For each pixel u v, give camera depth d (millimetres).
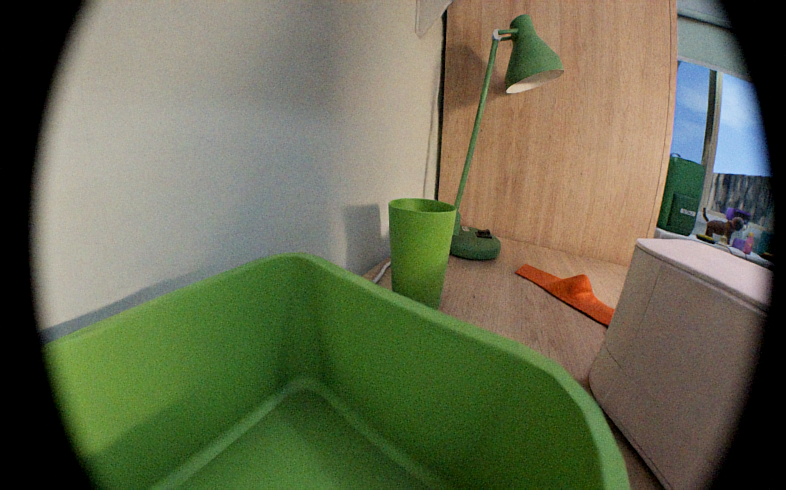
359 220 306
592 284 287
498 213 514
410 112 400
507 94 441
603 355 118
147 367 58
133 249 82
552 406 51
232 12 108
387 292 95
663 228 847
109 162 63
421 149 477
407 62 357
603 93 328
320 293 119
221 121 124
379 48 277
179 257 110
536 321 214
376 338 97
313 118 203
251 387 107
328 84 211
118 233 73
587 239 408
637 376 84
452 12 453
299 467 88
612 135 337
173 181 101
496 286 287
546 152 424
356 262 314
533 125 427
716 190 2130
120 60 56
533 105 416
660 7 206
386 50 293
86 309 55
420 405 87
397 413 97
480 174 518
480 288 282
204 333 83
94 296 60
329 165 236
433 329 78
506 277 312
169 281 104
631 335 95
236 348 99
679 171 731
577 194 404
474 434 73
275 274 120
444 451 83
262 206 169
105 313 66
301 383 135
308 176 211
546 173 434
